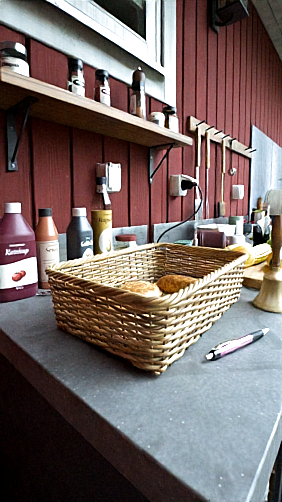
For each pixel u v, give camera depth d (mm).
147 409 257
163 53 1094
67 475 341
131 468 224
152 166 1085
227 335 405
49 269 402
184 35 1219
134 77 863
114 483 269
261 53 2166
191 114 1317
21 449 455
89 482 304
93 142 849
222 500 173
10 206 532
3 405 499
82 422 272
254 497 183
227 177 1733
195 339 373
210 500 173
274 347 367
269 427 232
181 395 276
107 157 902
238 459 203
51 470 375
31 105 597
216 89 1536
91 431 262
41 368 327
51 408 353
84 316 369
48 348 367
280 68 2692
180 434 227
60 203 771
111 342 345
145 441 221
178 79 1205
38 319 460
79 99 609
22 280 551
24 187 683
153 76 1048
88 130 817
